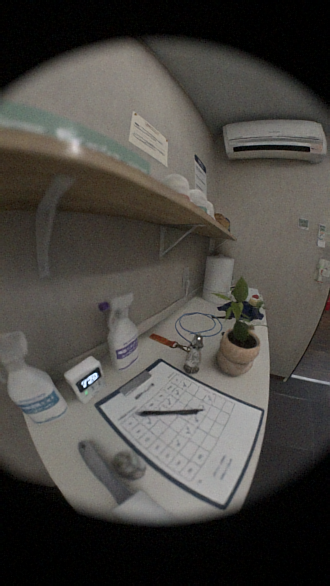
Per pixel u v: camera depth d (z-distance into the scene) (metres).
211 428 0.173
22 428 0.153
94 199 0.186
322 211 0.536
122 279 0.406
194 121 0.566
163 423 0.193
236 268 1.074
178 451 0.135
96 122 0.207
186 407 0.228
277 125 0.412
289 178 0.630
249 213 0.912
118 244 0.370
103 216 0.314
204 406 0.226
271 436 0.432
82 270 0.300
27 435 0.157
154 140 0.370
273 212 0.792
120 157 0.142
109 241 0.345
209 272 0.791
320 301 0.653
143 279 0.482
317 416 0.377
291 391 0.723
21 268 0.191
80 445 0.113
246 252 0.997
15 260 0.179
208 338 0.478
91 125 0.202
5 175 0.062
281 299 0.869
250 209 0.899
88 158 0.087
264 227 0.865
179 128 0.467
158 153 0.402
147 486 0.075
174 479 0.085
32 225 0.192
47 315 0.244
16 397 0.111
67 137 0.082
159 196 0.184
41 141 0.053
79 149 0.078
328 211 0.502
